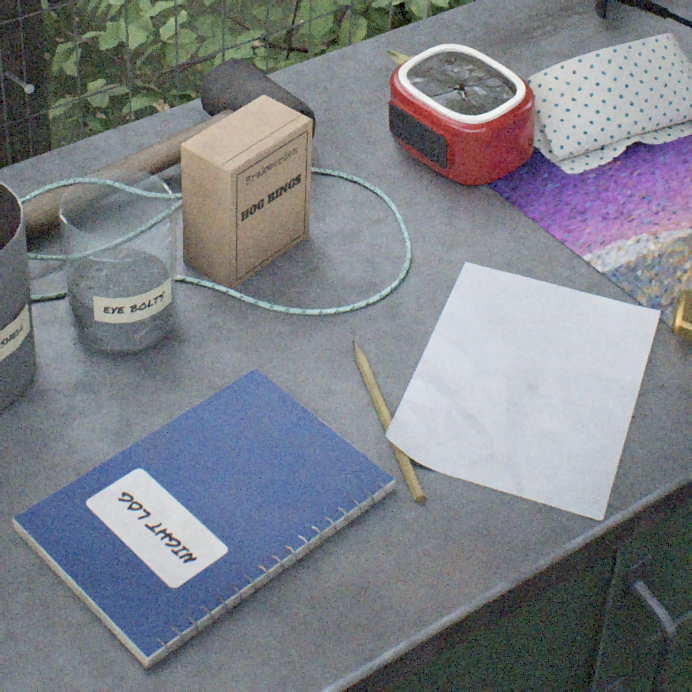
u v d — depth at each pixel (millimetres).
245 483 992
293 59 2423
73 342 1113
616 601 1072
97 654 893
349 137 1336
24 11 1333
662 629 1056
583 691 1120
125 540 952
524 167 1301
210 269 1169
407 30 1488
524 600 959
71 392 1070
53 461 1017
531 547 964
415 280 1178
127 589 921
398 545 964
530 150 1294
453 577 944
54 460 1017
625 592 1071
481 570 949
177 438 1024
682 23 1432
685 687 1226
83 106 2862
